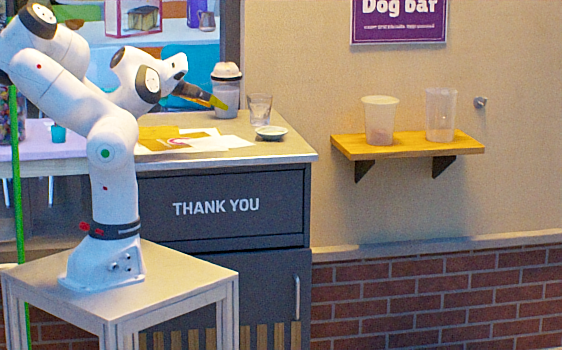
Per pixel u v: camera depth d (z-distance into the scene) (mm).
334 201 3953
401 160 3969
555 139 4086
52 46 2812
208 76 5939
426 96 3926
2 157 4001
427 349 4163
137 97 2975
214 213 3227
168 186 3175
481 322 4185
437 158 3944
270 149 3250
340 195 3952
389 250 3996
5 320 2847
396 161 3966
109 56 5786
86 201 5987
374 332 4093
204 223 3228
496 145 4037
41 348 3824
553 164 4111
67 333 3830
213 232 3242
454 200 4057
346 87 3852
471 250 4093
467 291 4136
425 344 4156
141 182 3154
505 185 4088
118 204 2720
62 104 2652
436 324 4143
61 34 2830
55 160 4081
